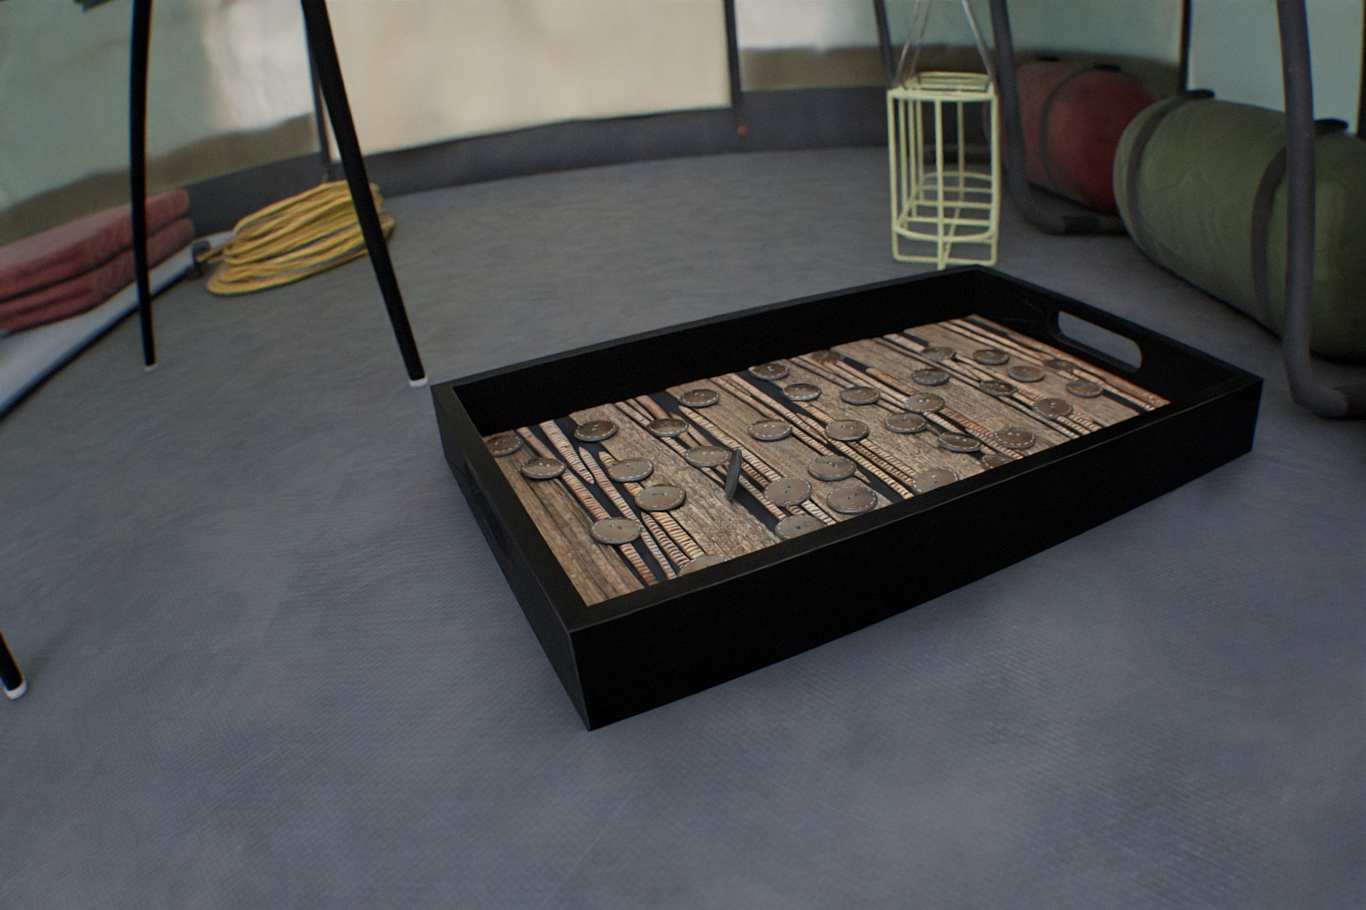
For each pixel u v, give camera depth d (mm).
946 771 332
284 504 567
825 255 986
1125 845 285
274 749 361
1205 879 263
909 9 1591
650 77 1622
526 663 411
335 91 611
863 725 360
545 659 413
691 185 1429
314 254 1159
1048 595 423
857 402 599
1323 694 330
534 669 407
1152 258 897
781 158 1627
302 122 1595
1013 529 436
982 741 343
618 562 459
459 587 469
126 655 423
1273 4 1249
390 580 479
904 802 320
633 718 375
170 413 749
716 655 381
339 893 292
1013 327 710
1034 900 271
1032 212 1014
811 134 1707
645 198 1359
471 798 337
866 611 411
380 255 678
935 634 407
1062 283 861
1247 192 659
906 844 302
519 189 1563
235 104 1558
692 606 365
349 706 388
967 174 1204
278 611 457
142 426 729
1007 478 420
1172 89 1681
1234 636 375
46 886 275
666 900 290
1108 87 1038
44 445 722
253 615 455
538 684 397
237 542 527
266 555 511
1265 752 309
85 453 689
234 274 1148
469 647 424
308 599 467
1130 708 347
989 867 288
